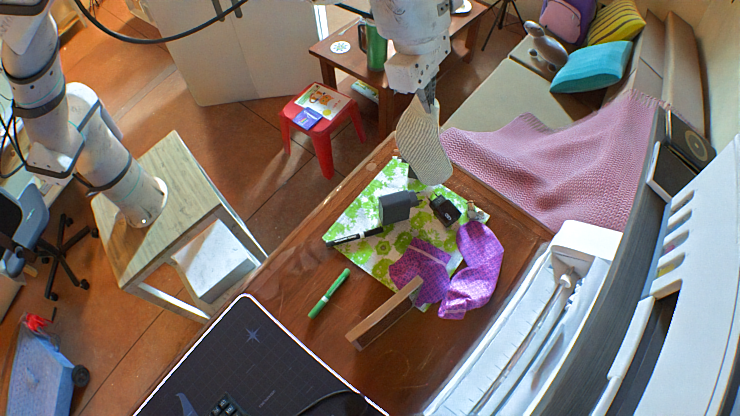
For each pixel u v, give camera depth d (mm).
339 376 600
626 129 768
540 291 608
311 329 646
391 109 1580
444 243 714
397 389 589
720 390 80
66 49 2732
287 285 686
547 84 1353
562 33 1458
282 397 581
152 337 1343
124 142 1887
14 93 293
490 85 1343
